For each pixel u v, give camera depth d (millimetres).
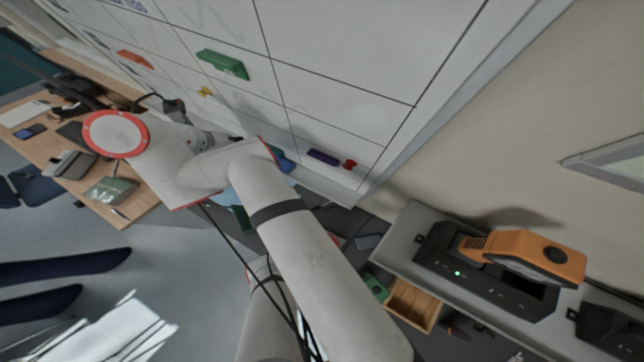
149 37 378
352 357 163
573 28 120
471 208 369
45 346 1246
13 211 1691
